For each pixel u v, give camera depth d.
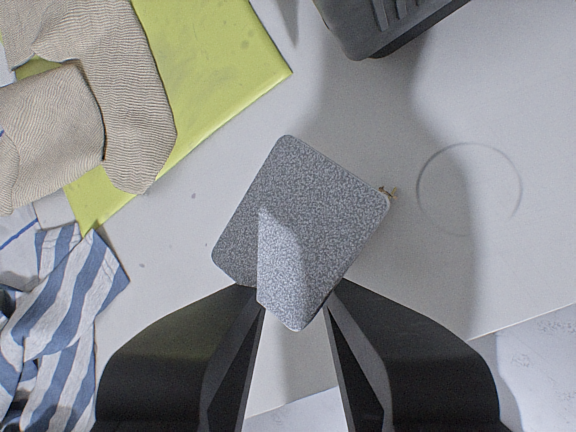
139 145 0.270
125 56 0.282
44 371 0.321
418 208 0.207
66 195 0.313
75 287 0.301
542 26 0.185
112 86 0.286
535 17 0.186
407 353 0.071
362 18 0.143
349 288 0.114
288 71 0.236
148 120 0.271
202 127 0.259
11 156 0.313
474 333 0.196
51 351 0.311
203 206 0.262
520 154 0.189
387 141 0.214
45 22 0.287
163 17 0.274
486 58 0.194
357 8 0.136
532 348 0.309
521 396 0.312
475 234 0.196
